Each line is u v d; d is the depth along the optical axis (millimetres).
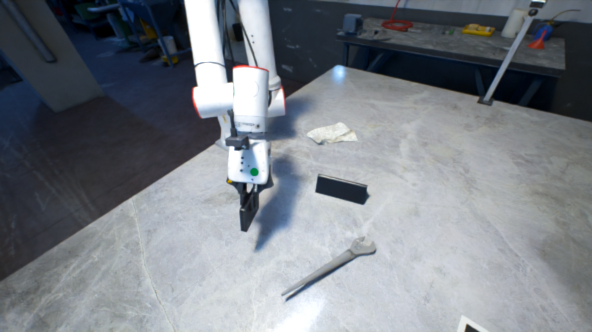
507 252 625
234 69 518
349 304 557
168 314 561
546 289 558
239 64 4105
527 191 762
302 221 725
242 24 728
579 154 868
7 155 2568
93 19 5919
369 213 733
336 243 668
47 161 2459
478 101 1143
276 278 608
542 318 518
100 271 645
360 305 554
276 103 868
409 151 927
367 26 2187
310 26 2878
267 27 745
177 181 874
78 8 4283
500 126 1011
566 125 993
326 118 1122
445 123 1046
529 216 698
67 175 2289
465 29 1970
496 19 1887
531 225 677
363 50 2660
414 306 547
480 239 655
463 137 971
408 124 1055
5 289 623
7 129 2955
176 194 829
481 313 530
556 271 585
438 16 2094
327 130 1030
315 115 1146
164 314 561
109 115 3074
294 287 556
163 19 3958
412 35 1939
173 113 3028
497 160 868
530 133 968
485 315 527
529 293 554
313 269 619
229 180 589
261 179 557
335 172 866
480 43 1733
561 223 676
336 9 2581
